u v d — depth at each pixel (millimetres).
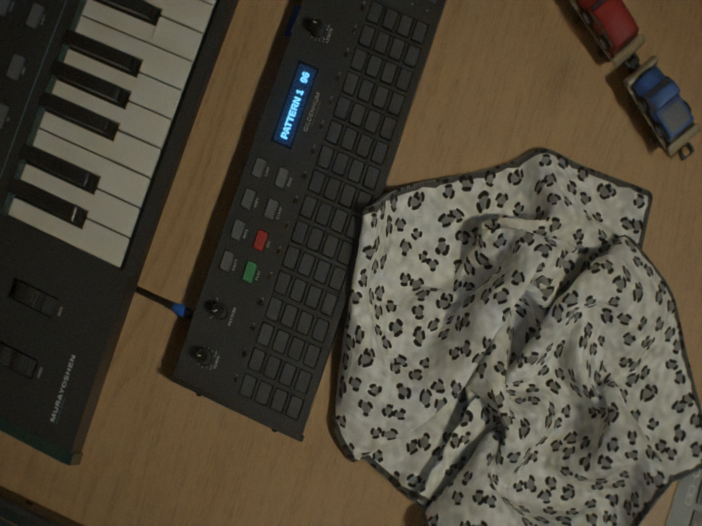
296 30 848
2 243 761
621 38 827
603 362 839
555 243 804
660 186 863
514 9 878
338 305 826
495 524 785
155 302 855
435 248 855
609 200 858
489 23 877
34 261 760
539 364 832
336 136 837
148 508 840
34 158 763
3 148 769
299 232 830
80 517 839
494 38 875
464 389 844
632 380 843
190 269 858
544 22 877
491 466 824
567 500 833
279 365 821
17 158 768
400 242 850
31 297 749
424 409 815
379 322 835
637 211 857
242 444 844
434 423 835
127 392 849
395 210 846
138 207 787
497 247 823
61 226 765
